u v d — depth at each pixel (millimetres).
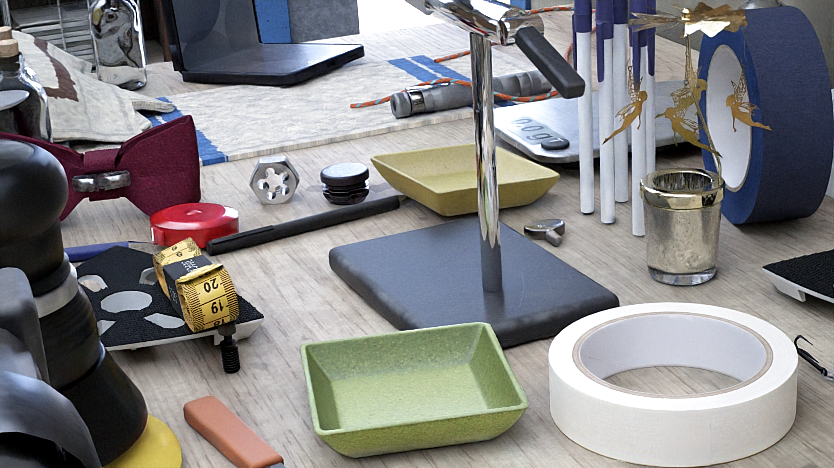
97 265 746
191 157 856
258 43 1247
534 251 740
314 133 999
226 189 909
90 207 893
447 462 572
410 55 1211
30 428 187
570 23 1286
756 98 733
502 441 585
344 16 2948
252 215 861
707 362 631
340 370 636
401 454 580
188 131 850
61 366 535
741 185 773
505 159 882
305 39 2935
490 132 665
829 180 825
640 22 692
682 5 1189
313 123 1023
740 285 717
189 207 832
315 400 587
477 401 607
